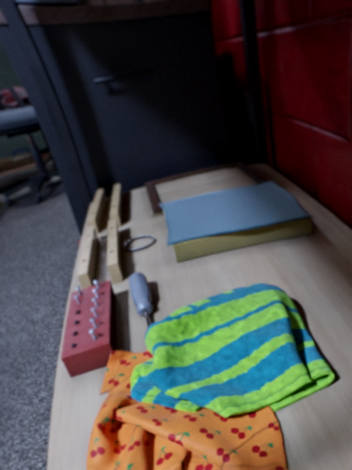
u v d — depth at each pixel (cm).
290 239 75.6
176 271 71.3
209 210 79.9
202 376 49.5
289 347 48.9
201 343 51.6
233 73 127.0
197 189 99.7
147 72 92.8
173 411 47.1
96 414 50.1
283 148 106.9
